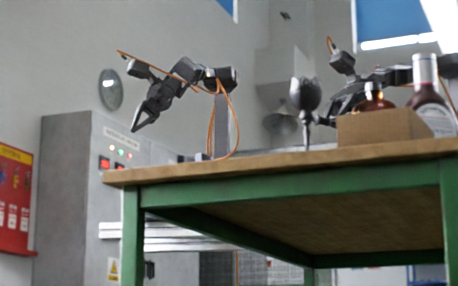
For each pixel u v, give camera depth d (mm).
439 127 1438
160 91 1882
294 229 1820
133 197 1343
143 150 5839
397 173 1187
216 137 2287
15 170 5007
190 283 6349
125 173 1331
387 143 1174
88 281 4989
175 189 1322
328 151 1205
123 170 1334
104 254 5196
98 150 5256
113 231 2111
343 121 1280
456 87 2163
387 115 1249
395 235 1909
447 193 1148
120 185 1359
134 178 1322
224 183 1291
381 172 1197
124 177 1330
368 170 1205
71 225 5078
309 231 1849
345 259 2222
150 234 2084
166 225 2083
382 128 1248
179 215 1493
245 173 1271
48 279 5046
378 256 2189
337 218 1678
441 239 1973
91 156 5169
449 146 1138
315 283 2249
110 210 5321
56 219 5132
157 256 5876
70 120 5277
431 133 1357
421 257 2145
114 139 5464
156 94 1894
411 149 1157
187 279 6306
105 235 2105
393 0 9963
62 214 5123
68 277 4994
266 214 1631
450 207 1141
